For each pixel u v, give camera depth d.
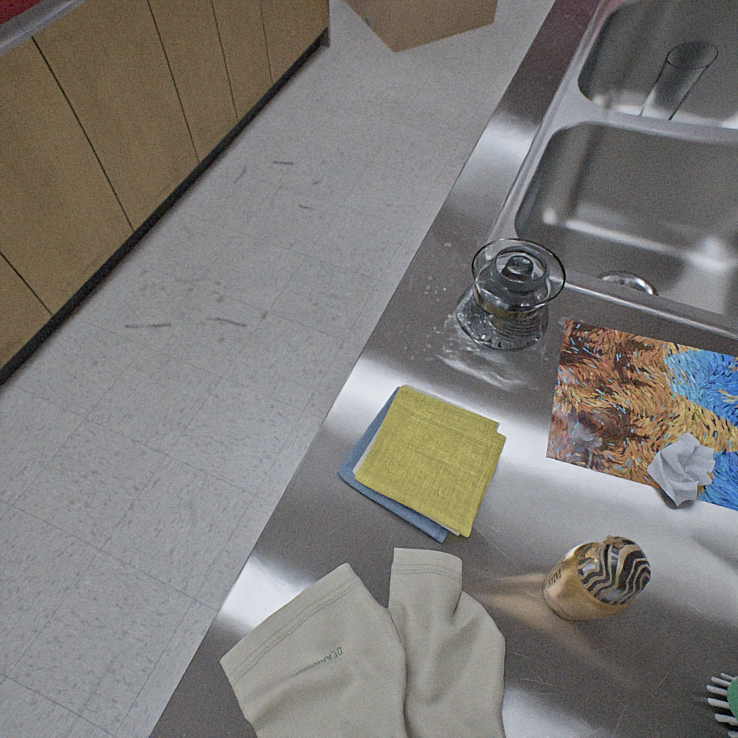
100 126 1.660
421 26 2.724
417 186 2.232
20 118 1.439
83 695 1.292
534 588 0.539
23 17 1.410
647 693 0.495
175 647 1.337
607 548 0.414
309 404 1.691
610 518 0.575
